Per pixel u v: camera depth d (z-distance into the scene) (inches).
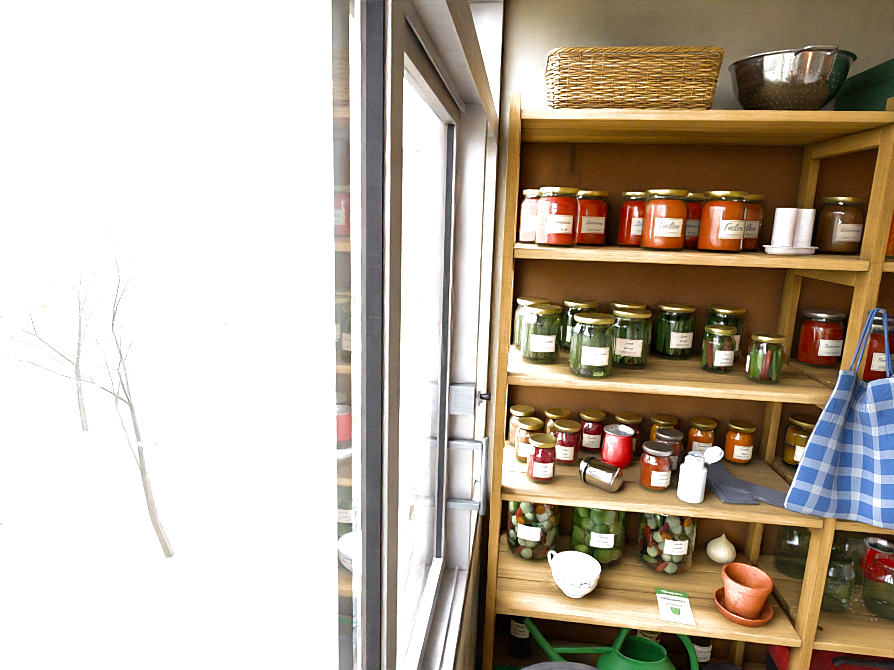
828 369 55.81
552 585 58.25
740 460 59.67
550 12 56.99
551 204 51.58
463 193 43.58
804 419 58.78
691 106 46.38
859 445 46.12
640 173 58.76
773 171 57.10
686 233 55.34
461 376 46.49
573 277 61.73
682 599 56.47
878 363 50.43
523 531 61.43
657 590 57.87
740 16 54.90
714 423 60.07
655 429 57.86
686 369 54.21
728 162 57.48
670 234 50.30
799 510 46.30
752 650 67.59
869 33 53.79
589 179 59.53
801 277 57.07
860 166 56.00
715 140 54.29
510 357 56.90
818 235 55.34
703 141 55.17
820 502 45.83
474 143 42.76
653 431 61.18
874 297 44.89
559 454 58.19
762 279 59.26
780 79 45.84
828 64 44.71
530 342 54.25
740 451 59.36
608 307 61.87
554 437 54.90
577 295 62.05
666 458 52.93
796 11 54.21
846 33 54.03
